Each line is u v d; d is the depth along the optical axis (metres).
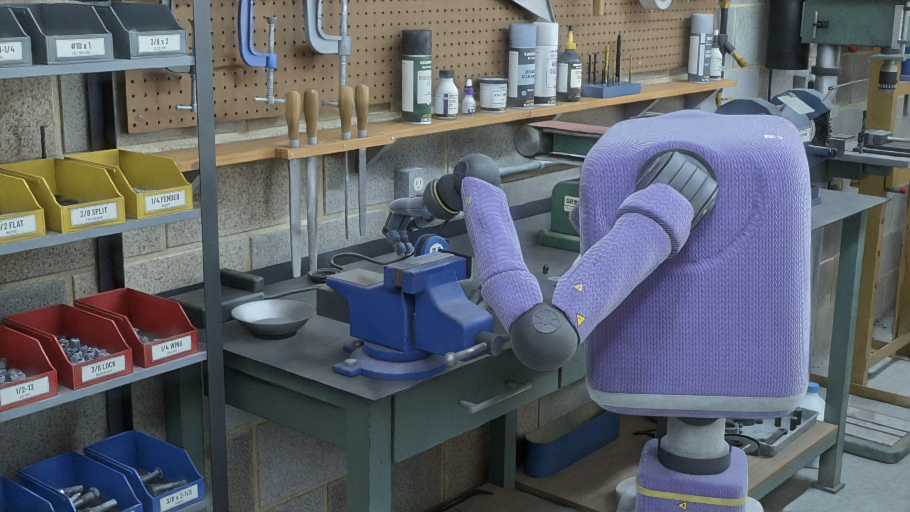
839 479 3.581
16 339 1.776
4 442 2.011
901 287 4.722
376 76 2.519
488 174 1.726
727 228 1.782
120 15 1.884
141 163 1.920
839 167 3.810
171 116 2.130
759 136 1.802
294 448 2.557
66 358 1.746
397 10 2.534
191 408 2.208
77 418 2.116
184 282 2.250
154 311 1.976
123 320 1.858
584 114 3.201
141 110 2.079
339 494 2.696
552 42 2.860
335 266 2.461
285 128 2.385
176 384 2.183
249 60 2.186
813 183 3.876
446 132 2.774
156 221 1.807
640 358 1.851
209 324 1.918
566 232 2.732
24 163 1.821
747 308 1.791
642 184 1.703
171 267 2.220
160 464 2.045
